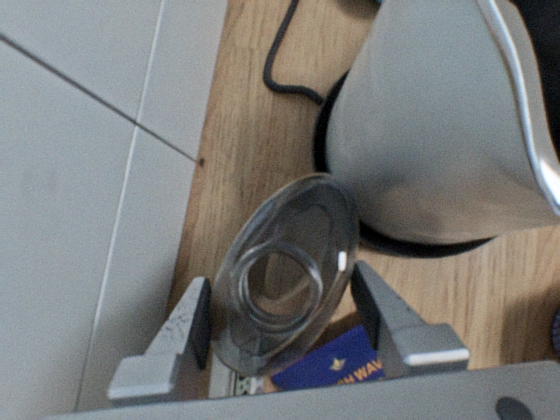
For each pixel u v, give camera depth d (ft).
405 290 0.855
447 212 0.423
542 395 0.211
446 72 0.266
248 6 0.965
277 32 0.927
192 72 0.814
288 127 0.924
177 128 0.787
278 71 0.939
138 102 0.610
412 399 0.218
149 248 0.754
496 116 0.231
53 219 0.459
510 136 0.220
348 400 0.221
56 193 0.456
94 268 0.568
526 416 0.196
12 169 0.385
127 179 0.619
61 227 0.476
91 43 0.471
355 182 0.622
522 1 0.570
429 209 0.449
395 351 0.279
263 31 0.953
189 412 0.225
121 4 0.519
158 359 0.281
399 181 0.453
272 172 0.919
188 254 0.929
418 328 0.284
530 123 0.194
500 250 0.836
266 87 0.940
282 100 0.931
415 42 0.292
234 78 0.953
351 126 0.533
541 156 0.192
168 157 0.767
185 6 0.721
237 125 0.941
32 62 0.386
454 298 0.840
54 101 0.426
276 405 0.223
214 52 0.932
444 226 0.495
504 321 0.823
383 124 0.410
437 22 0.258
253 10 0.962
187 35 0.754
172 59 0.706
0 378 0.419
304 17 0.942
